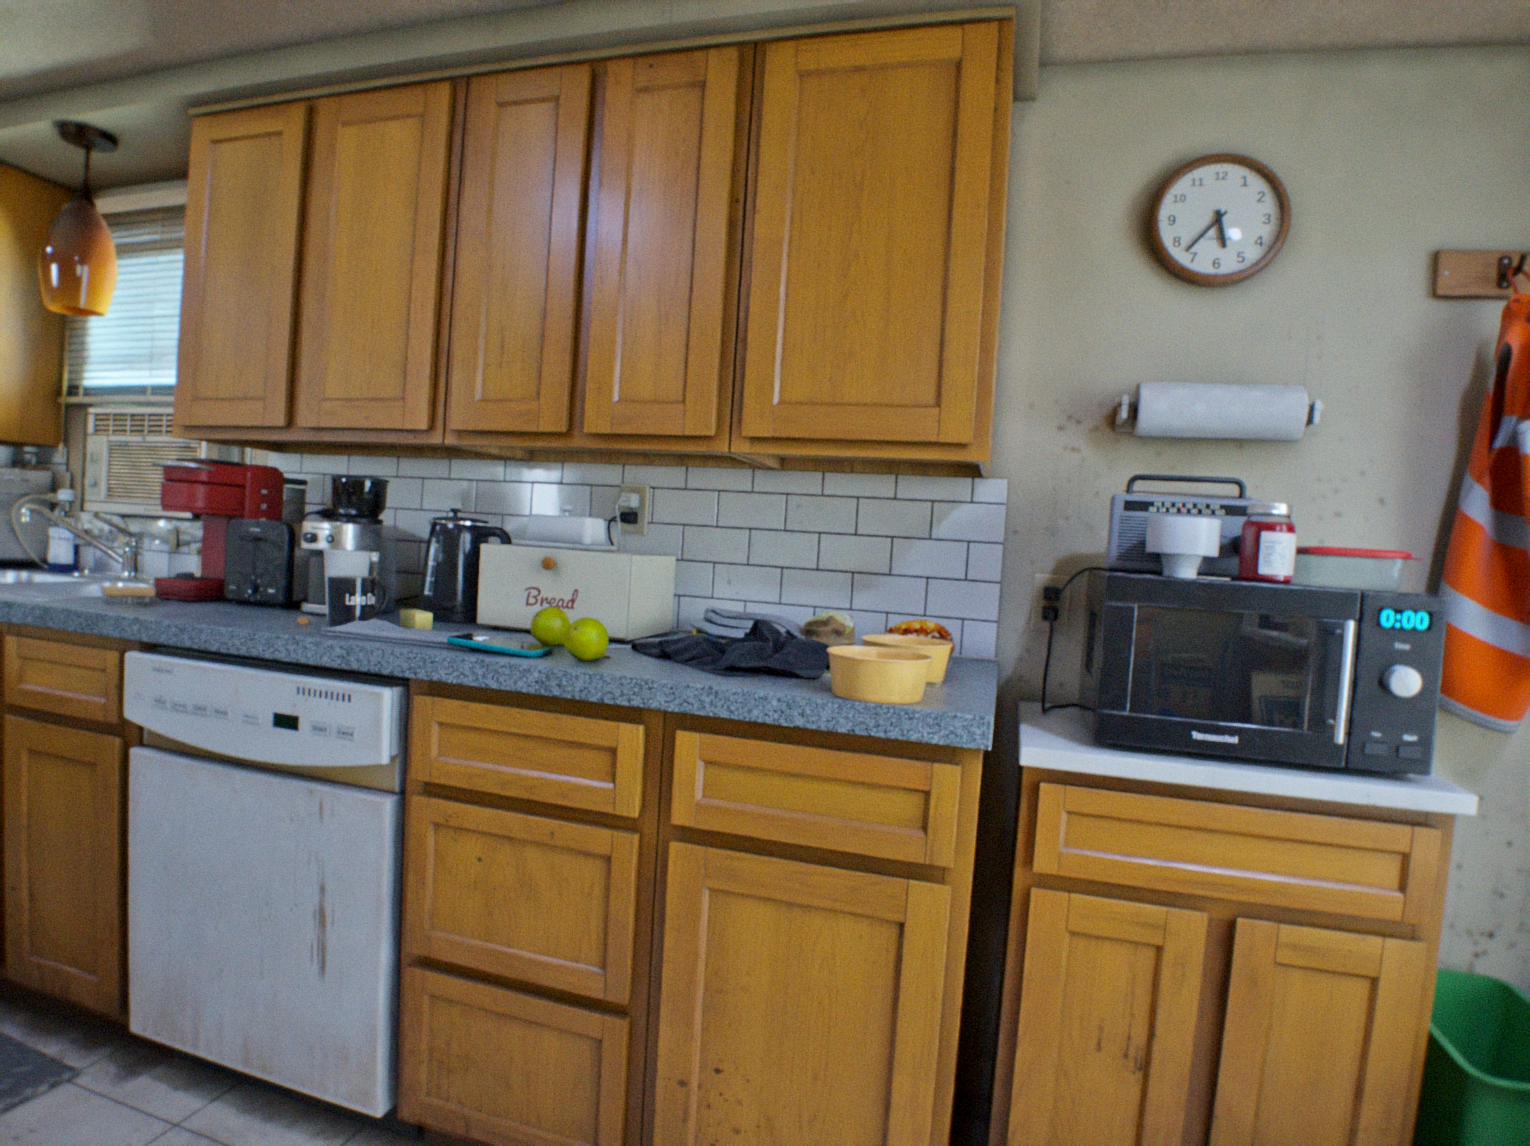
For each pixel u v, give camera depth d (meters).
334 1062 1.418
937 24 1.432
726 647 1.437
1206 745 1.232
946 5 1.399
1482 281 1.452
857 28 1.458
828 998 1.187
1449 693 1.423
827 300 1.480
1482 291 1.453
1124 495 1.441
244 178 1.843
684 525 1.898
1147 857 1.252
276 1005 1.452
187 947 1.509
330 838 1.409
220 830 1.479
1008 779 1.718
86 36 1.711
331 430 1.798
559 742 1.298
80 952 1.610
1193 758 1.260
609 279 1.587
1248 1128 1.209
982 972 1.737
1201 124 1.595
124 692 1.525
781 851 1.217
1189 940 1.230
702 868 1.228
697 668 1.360
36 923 1.645
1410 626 1.154
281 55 1.750
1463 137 1.470
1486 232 1.464
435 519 1.807
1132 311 1.638
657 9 1.508
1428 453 1.499
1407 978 1.149
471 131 1.667
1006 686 1.716
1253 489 1.583
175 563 2.323
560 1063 1.308
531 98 1.629
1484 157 1.461
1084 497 1.669
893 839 1.151
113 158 2.177
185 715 1.481
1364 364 1.526
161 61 1.811
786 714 1.177
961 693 1.275
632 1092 1.289
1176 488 1.621
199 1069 1.641
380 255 1.740
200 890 1.496
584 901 1.291
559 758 1.298
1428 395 1.497
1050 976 1.286
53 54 1.782
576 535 1.695
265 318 1.829
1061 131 1.667
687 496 1.892
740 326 1.539
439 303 1.717
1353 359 1.531
